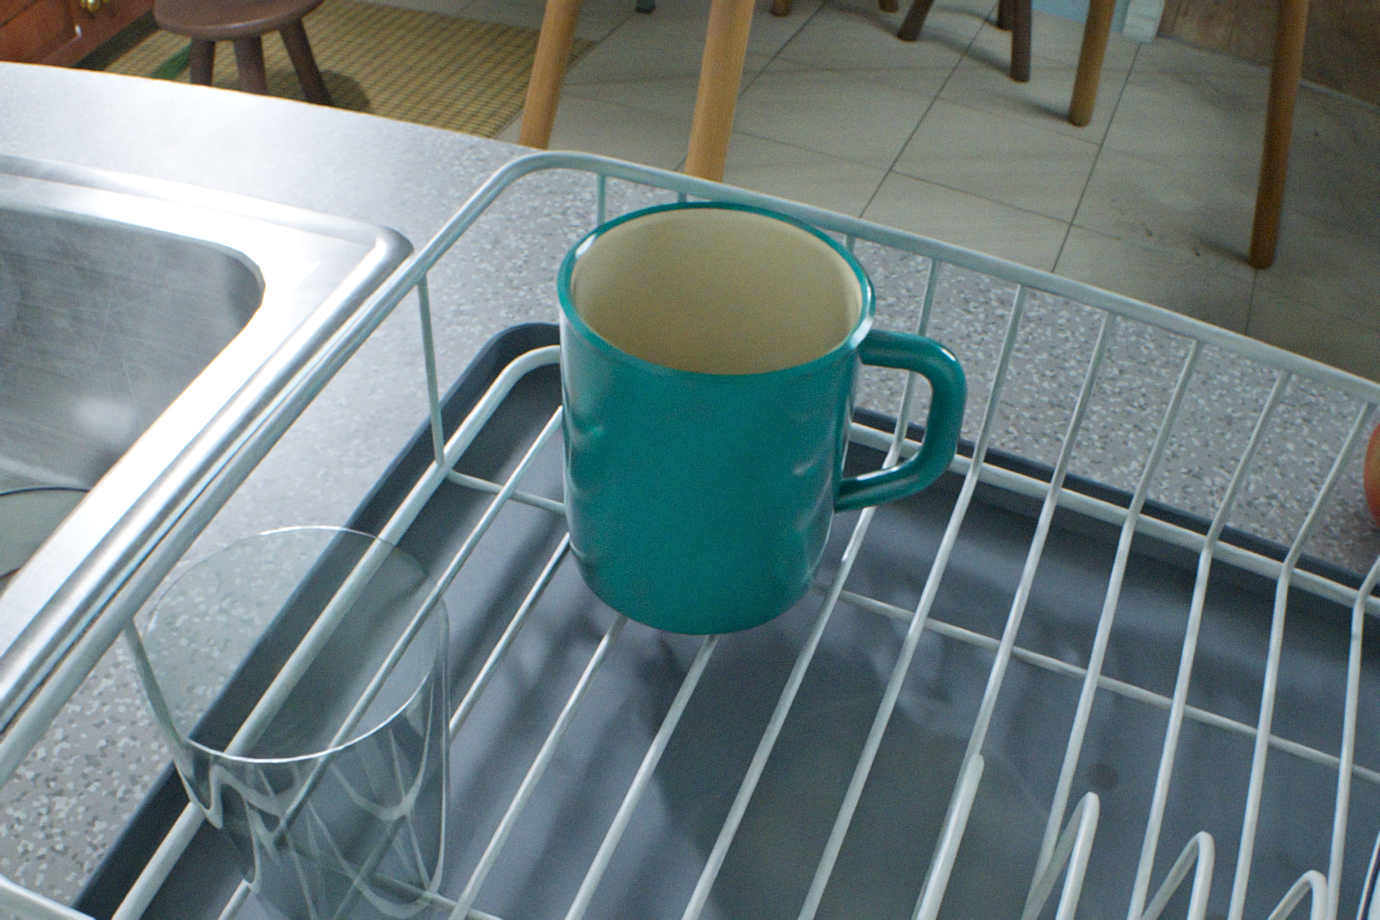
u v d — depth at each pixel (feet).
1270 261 7.185
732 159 7.439
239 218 1.829
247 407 1.589
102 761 1.309
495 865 1.258
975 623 1.461
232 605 1.430
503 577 1.455
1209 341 1.248
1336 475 1.311
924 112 7.940
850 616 1.454
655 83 7.929
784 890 1.263
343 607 1.316
